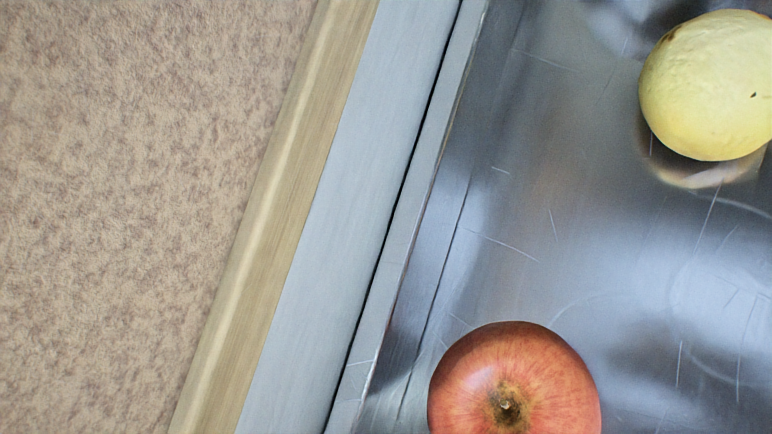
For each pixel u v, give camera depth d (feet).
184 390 0.431
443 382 0.710
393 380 0.829
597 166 0.873
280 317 0.610
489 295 0.885
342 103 0.505
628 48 0.895
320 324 0.696
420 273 0.821
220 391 0.446
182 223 0.390
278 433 0.668
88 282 0.333
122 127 0.329
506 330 0.712
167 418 0.424
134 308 0.370
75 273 0.324
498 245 0.896
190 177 0.386
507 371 0.681
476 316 0.884
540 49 0.941
